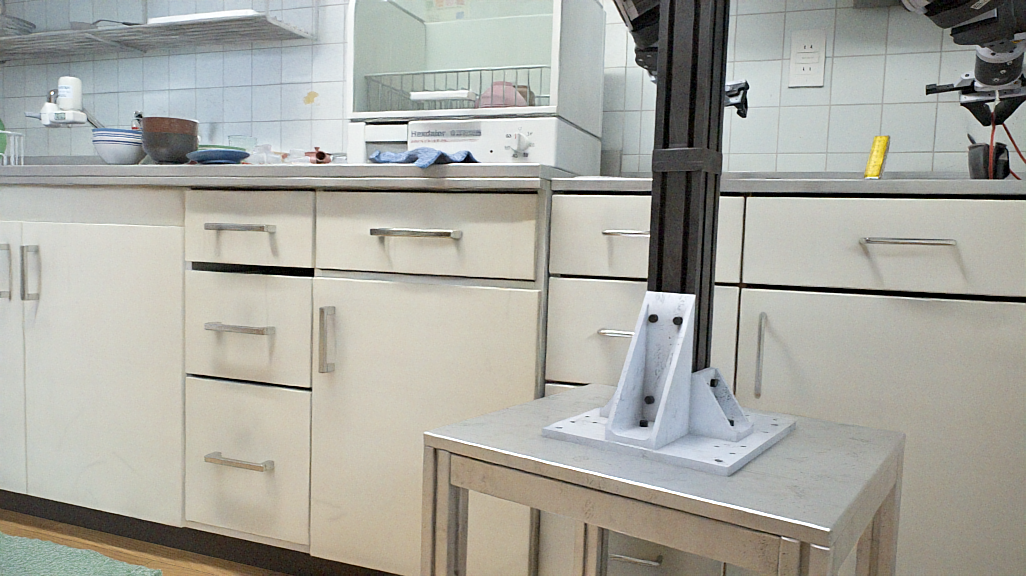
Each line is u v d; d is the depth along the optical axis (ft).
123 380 5.097
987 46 3.140
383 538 4.437
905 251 3.455
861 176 5.074
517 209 4.022
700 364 2.862
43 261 5.298
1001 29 2.943
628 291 3.926
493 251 4.086
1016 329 3.318
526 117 4.460
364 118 4.832
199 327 4.848
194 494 4.951
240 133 6.934
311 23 6.589
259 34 6.451
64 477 5.357
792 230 3.622
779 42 5.255
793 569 2.050
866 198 3.505
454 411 4.218
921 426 3.476
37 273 5.327
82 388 5.239
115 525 5.515
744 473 2.450
